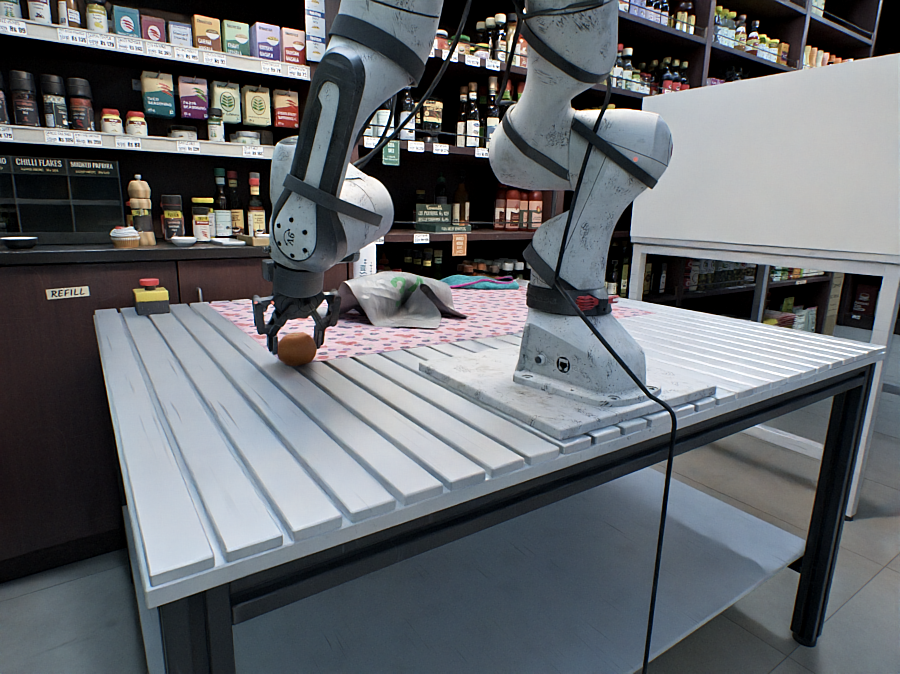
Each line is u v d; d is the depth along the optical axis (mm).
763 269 3050
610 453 703
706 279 3105
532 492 647
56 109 1419
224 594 447
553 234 773
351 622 1033
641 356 769
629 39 2556
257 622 1027
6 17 1320
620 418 703
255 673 916
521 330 1219
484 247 2594
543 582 1155
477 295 1683
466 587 1135
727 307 3605
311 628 1016
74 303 1370
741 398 848
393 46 583
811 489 2055
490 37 2037
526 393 764
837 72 1720
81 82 1440
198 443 618
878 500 1987
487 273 2354
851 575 1570
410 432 661
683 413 762
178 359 950
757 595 1479
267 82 1833
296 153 626
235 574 438
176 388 796
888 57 1611
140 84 1700
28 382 1348
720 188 2068
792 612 1419
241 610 458
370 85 591
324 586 499
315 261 664
